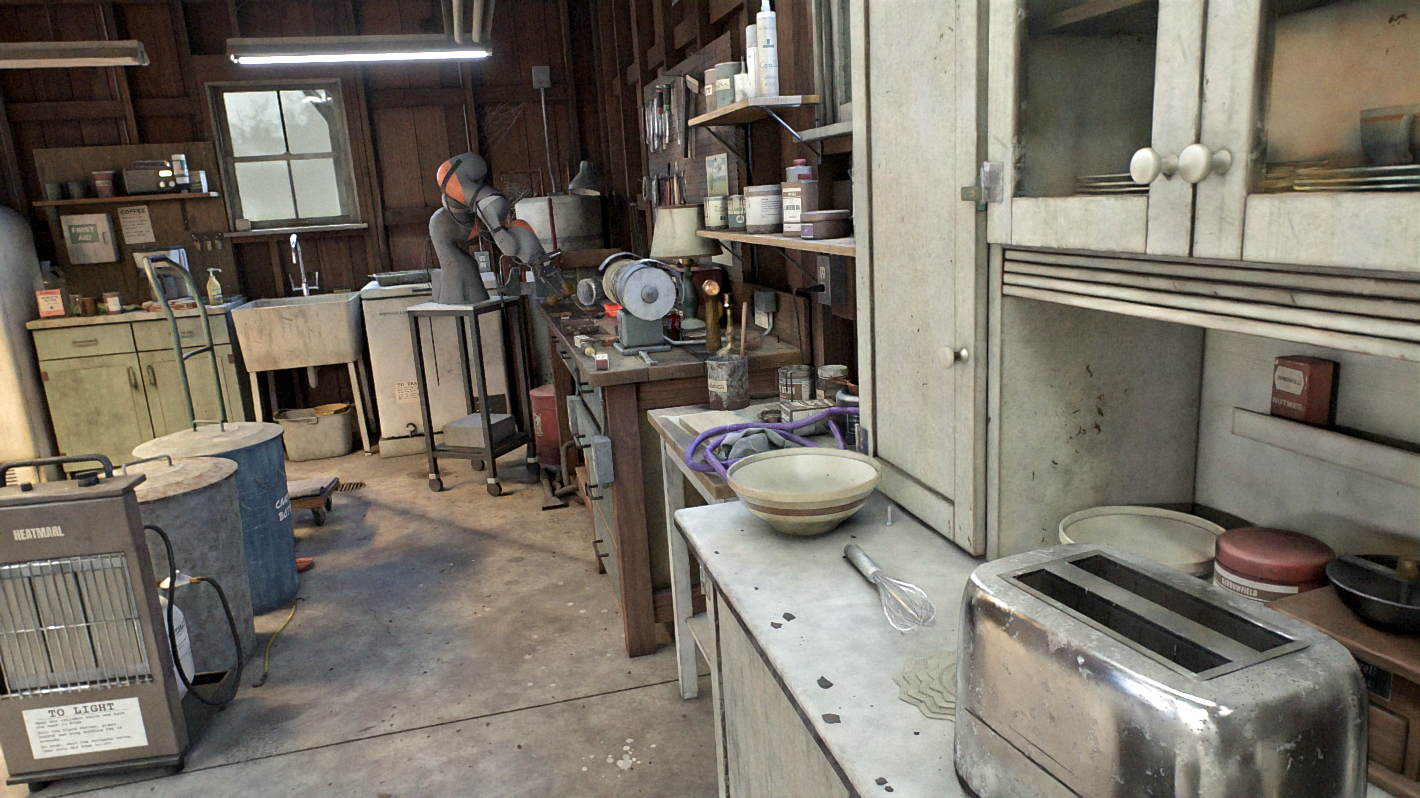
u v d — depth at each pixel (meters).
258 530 3.192
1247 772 0.538
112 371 4.878
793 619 1.091
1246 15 0.702
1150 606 0.659
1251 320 0.755
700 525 1.415
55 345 4.792
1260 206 0.709
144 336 4.883
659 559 2.769
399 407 5.113
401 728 2.464
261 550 3.211
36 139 5.101
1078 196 0.934
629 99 5.177
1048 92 1.065
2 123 4.971
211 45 5.206
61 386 4.836
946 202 1.182
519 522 3.983
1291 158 1.035
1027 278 1.051
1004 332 1.117
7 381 4.604
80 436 4.907
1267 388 1.103
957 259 1.158
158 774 2.333
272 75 5.230
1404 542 0.959
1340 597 0.785
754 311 3.074
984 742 0.719
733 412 2.301
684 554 2.421
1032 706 0.659
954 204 1.163
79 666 2.236
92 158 5.094
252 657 2.918
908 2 1.218
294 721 2.533
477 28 3.998
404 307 5.009
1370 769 0.747
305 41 4.444
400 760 2.322
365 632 3.039
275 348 4.985
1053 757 0.645
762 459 1.474
